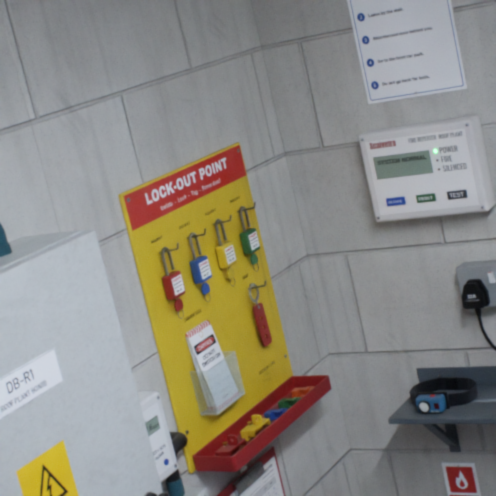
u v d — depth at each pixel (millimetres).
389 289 2529
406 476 2647
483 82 2295
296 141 2534
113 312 1814
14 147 1874
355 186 2497
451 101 2338
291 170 2561
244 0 2469
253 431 2252
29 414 1647
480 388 2468
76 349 1738
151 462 1862
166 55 2228
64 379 1712
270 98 2526
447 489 2602
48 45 1958
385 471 2670
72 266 1744
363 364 2616
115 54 2102
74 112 1999
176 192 2207
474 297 2359
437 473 2605
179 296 2155
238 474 2320
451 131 2302
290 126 2530
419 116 2380
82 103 2018
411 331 2533
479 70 2292
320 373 2612
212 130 2336
